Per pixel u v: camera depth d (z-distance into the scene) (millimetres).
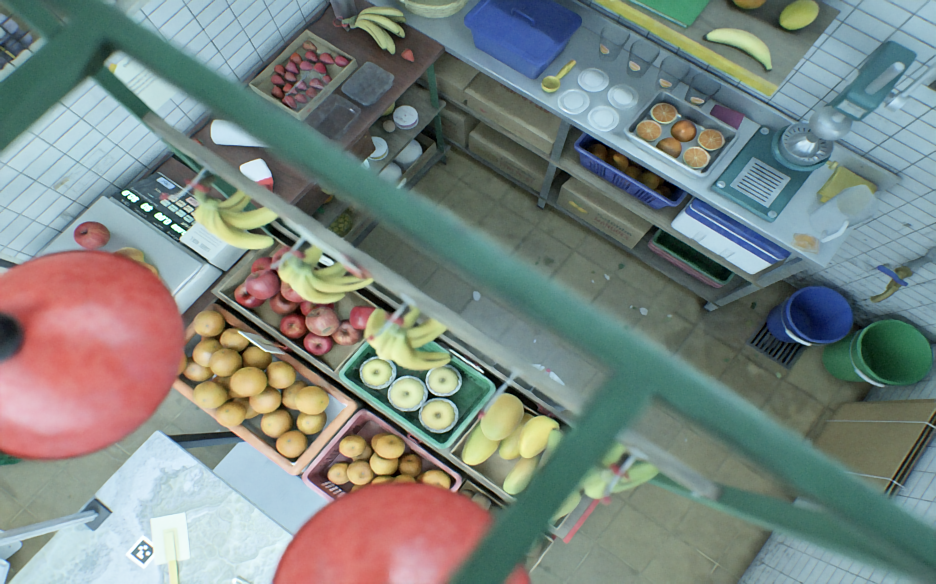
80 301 726
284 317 1526
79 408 718
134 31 516
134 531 1499
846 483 419
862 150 1671
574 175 2159
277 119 494
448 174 2693
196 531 1497
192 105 1773
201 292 1652
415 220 471
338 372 1518
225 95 500
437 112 2226
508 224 2631
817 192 1738
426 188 2677
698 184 1749
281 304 1515
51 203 1599
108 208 1607
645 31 1771
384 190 477
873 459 1983
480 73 2153
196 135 1804
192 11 1549
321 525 717
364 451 1583
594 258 2589
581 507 1467
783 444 426
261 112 495
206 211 1066
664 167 1763
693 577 2274
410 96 2232
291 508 2133
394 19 1839
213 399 1479
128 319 749
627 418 432
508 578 406
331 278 1085
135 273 803
